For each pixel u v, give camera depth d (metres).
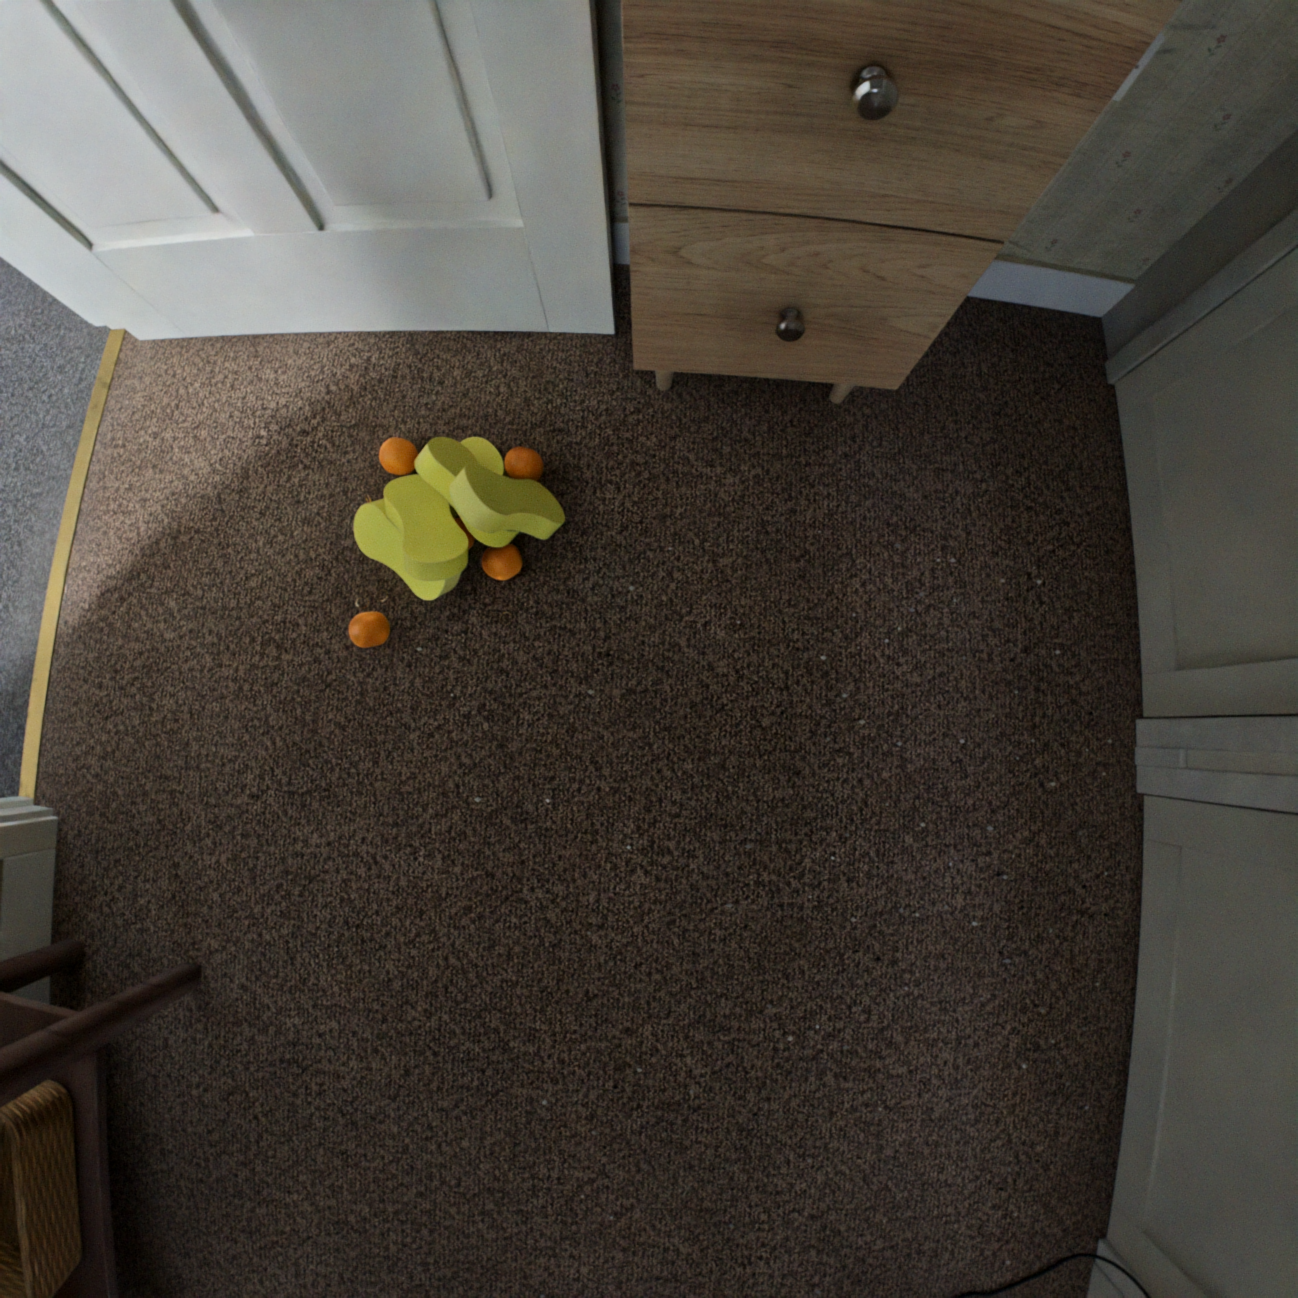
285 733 0.879
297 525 0.924
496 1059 0.817
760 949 0.841
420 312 0.913
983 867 0.857
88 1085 0.618
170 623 0.901
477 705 0.887
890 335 0.690
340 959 0.834
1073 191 0.751
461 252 0.779
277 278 0.823
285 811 0.863
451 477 0.811
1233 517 0.731
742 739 0.882
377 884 0.850
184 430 0.947
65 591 0.908
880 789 0.873
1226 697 0.726
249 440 0.944
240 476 0.935
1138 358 0.890
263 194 0.663
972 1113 0.805
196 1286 0.752
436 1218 0.780
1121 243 0.827
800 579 0.915
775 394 0.957
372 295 0.870
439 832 0.861
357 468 0.937
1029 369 0.970
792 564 0.918
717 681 0.894
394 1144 0.796
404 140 0.602
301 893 0.847
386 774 0.872
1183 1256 0.630
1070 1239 0.772
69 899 0.838
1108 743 0.883
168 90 0.510
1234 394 0.722
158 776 0.868
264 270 0.804
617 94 0.686
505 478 0.833
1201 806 0.751
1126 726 0.887
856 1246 0.776
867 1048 0.821
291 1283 0.758
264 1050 0.812
